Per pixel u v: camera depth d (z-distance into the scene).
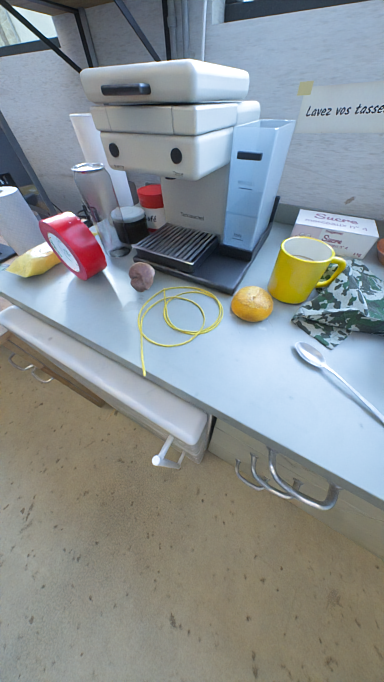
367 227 0.428
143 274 0.357
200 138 0.229
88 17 0.482
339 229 0.424
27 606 0.663
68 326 0.322
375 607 0.652
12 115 0.797
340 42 0.347
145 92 0.202
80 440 0.983
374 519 0.321
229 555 0.730
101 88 0.212
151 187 0.506
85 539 0.762
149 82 0.203
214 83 0.214
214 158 0.271
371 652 0.600
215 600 0.665
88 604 0.664
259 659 0.595
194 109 0.204
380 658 0.593
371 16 0.319
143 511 0.811
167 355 0.283
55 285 0.394
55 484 0.872
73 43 0.533
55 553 0.739
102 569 0.713
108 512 0.811
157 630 0.629
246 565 0.714
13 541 0.761
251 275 0.407
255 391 0.247
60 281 0.403
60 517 0.803
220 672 0.582
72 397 1.126
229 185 0.356
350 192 0.478
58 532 0.775
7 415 1.066
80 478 0.885
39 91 0.672
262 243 0.456
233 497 0.836
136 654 0.603
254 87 0.433
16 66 0.650
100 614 0.650
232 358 0.279
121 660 0.597
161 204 0.486
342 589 0.677
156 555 0.733
